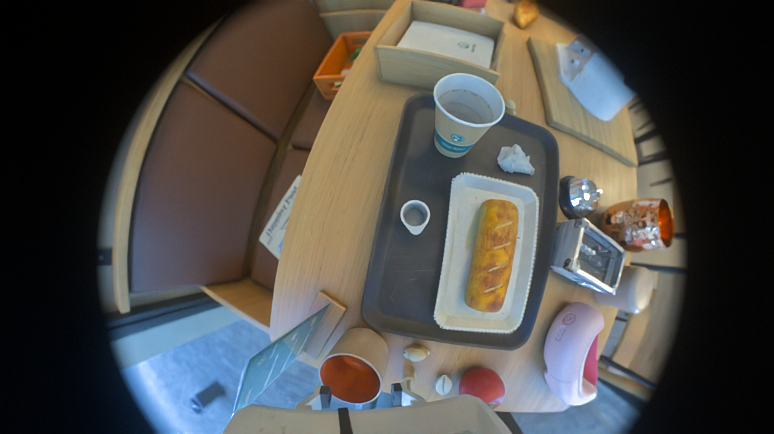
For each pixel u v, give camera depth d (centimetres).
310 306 26.5
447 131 17.4
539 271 22.3
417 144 23.6
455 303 24.1
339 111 24.7
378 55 18.4
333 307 24.9
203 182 33.7
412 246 24.4
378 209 24.9
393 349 25.7
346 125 24.7
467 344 22.8
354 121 24.5
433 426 9.5
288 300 26.8
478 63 19.4
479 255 20.9
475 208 23.2
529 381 24.0
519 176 22.5
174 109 18.8
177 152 24.1
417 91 23.4
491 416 9.2
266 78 35.5
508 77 21.6
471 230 23.5
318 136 25.2
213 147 32.4
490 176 22.9
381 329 23.7
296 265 26.4
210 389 108.9
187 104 20.9
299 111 59.9
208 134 29.5
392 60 18.9
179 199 28.7
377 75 23.8
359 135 24.6
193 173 30.1
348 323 26.1
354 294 25.8
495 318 23.7
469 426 9.0
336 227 25.5
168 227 27.8
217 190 38.6
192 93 20.5
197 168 30.6
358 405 93.5
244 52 25.0
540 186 22.2
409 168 23.9
